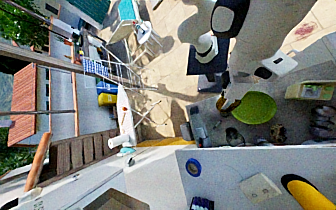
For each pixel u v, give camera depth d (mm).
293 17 137
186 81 1654
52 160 1528
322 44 425
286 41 996
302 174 212
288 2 127
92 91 2764
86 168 1209
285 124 462
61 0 2843
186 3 412
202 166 339
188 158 370
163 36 1968
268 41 168
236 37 206
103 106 2900
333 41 395
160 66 2006
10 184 1358
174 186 502
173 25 1826
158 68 2037
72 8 3070
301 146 218
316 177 202
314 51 463
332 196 191
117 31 1668
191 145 1080
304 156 211
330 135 366
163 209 387
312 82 349
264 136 504
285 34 159
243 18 173
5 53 894
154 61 2109
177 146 1173
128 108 1229
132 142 1172
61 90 4438
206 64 759
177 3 1781
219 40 707
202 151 339
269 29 154
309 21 913
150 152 1205
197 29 457
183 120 1679
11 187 1204
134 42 2552
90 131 2438
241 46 199
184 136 1229
